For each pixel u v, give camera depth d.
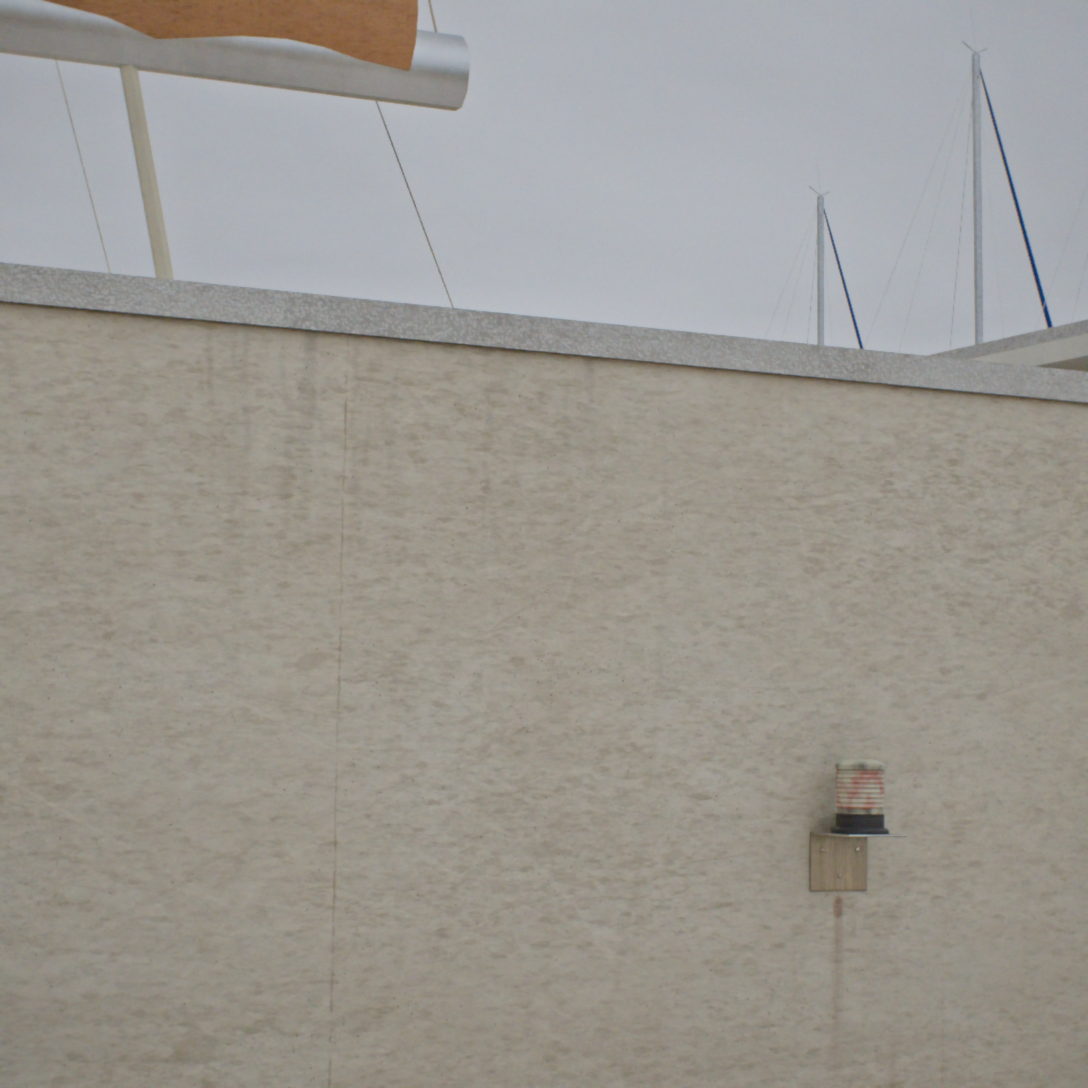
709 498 2.940
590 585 2.860
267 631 2.678
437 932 2.745
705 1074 2.887
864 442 3.046
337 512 2.723
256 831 2.657
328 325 2.724
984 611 3.111
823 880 2.974
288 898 2.669
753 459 2.971
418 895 2.738
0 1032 2.520
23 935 2.537
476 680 2.787
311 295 2.717
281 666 2.682
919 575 3.070
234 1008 2.634
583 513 2.862
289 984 2.663
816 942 2.968
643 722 2.880
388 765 2.732
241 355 2.684
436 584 2.772
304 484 2.708
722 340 2.953
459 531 2.789
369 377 2.751
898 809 3.034
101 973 2.571
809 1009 2.957
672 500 2.917
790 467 2.994
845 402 3.037
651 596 2.896
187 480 2.648
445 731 2.765
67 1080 2.548
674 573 2.912
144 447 2.628
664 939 2.874
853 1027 2.984
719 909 2.910
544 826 2.814
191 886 2.621
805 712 2.982
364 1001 2.701
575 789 2.834
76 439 2.595
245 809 2.653
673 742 2.897
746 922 2.926
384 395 2.758
